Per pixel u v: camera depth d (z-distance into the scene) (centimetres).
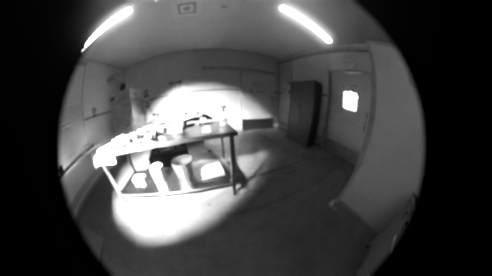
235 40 205.6
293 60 261.3
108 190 80.0
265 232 82.3
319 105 225.1
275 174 168.8
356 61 87.1
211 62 267.0
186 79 263.9
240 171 178.6
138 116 209.4
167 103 270.5
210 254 59.2
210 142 296.6
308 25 90.8
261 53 293.0
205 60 257.7
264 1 55.2
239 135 350.0
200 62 255.3
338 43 100.2
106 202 57.8
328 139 238.0
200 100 307.3
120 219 52.9
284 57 298.0
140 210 81.7
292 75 297.1
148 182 107.1
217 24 124.8
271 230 83.7
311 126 240.4
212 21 111.4
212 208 110.1
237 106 357.2
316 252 48.7
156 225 72.7
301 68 251.7
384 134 35.0
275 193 131.5
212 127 111.3
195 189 110.1
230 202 120.0
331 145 230.3
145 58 166.5
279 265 47.5
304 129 261.2
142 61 170.3
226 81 310.1
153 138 78.8
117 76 109.6
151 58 181.8
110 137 145.1
